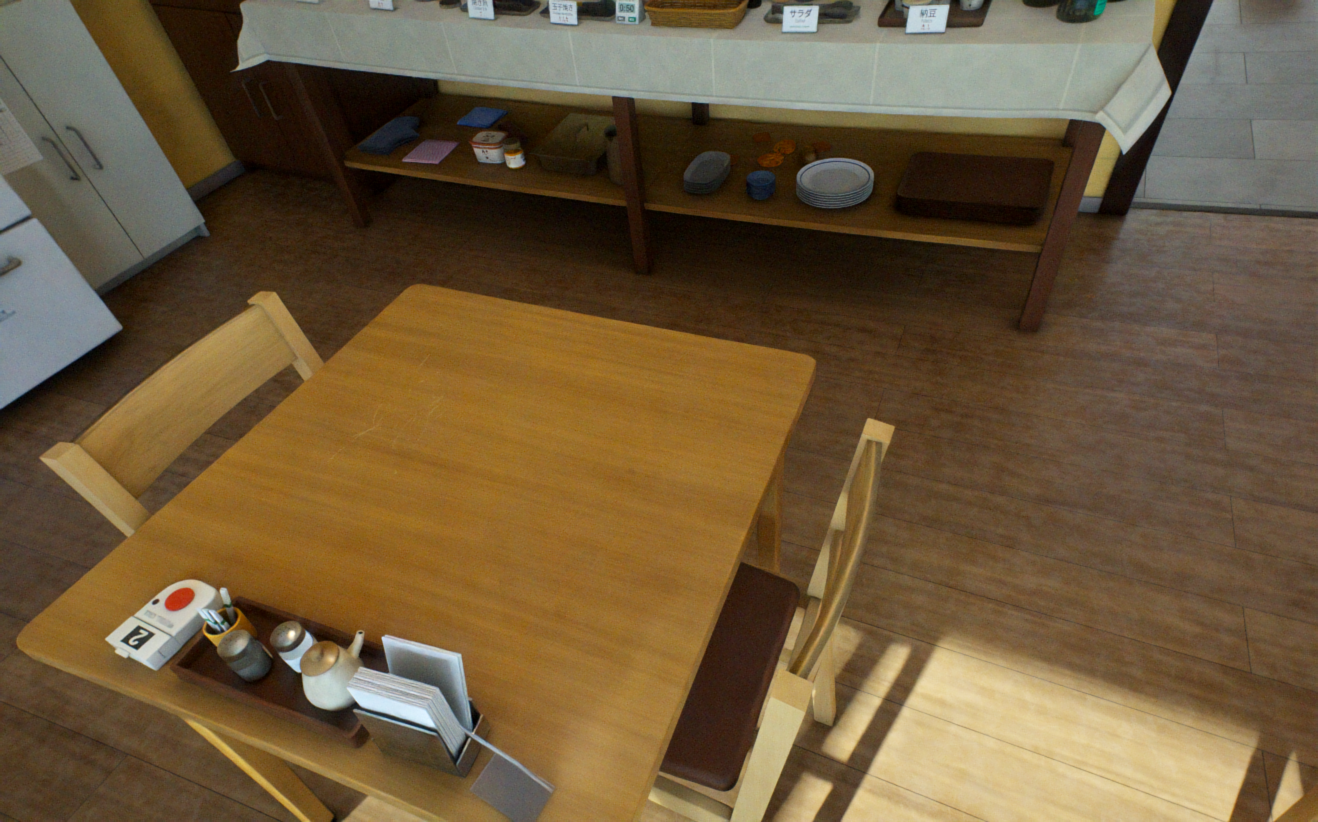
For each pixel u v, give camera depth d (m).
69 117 2.666
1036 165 2.337
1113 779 1.423
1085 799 1.403
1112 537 1.770
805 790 1.445
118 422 1.155
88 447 1.117
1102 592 1.676
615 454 1.096
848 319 2.417
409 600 0.955
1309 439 1.919
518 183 2.721
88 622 0.985
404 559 1.000
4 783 1.634
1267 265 2.389
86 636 0.971
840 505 1.074
